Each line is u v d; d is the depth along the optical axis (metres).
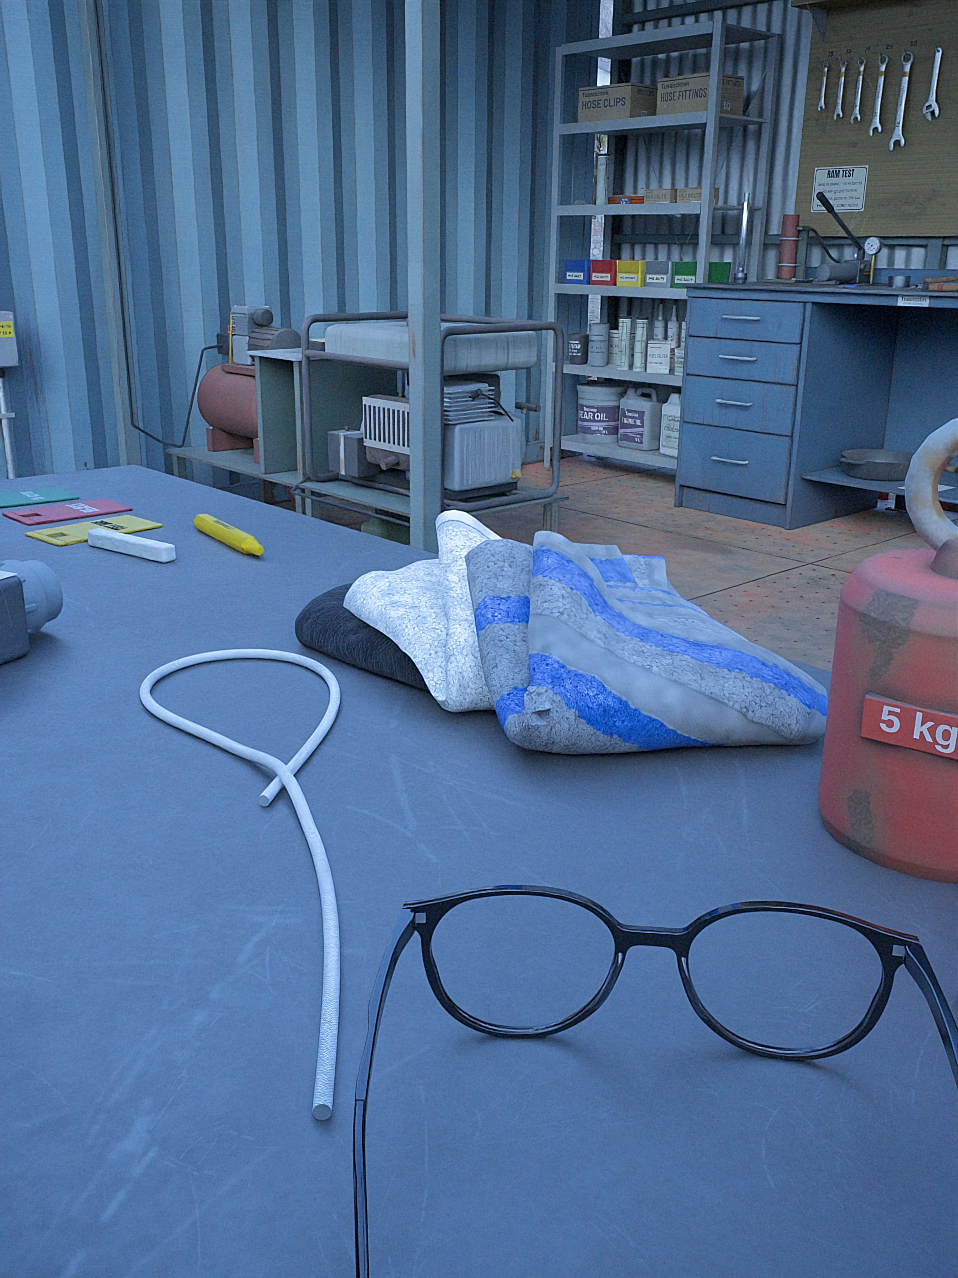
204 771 0.504
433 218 2.861
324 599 0.659
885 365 4.710
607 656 0.515
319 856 0.425
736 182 5.214
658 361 5.202
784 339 4.351
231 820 0.462
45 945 0.379
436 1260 0.264
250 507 1.007
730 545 4.283
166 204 4.304
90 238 4.145
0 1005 0.350
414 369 2.974
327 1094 0.307
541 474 5.579
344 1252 0.266
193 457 4.192
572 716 0.499
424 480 3.039
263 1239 0.269
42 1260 0.264
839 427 4.587
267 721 0.558
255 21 4.336
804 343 4.312
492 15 5.086
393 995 0.356
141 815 0.465
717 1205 0.280
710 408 4.657
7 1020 0.343
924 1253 0.268
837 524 4.633
